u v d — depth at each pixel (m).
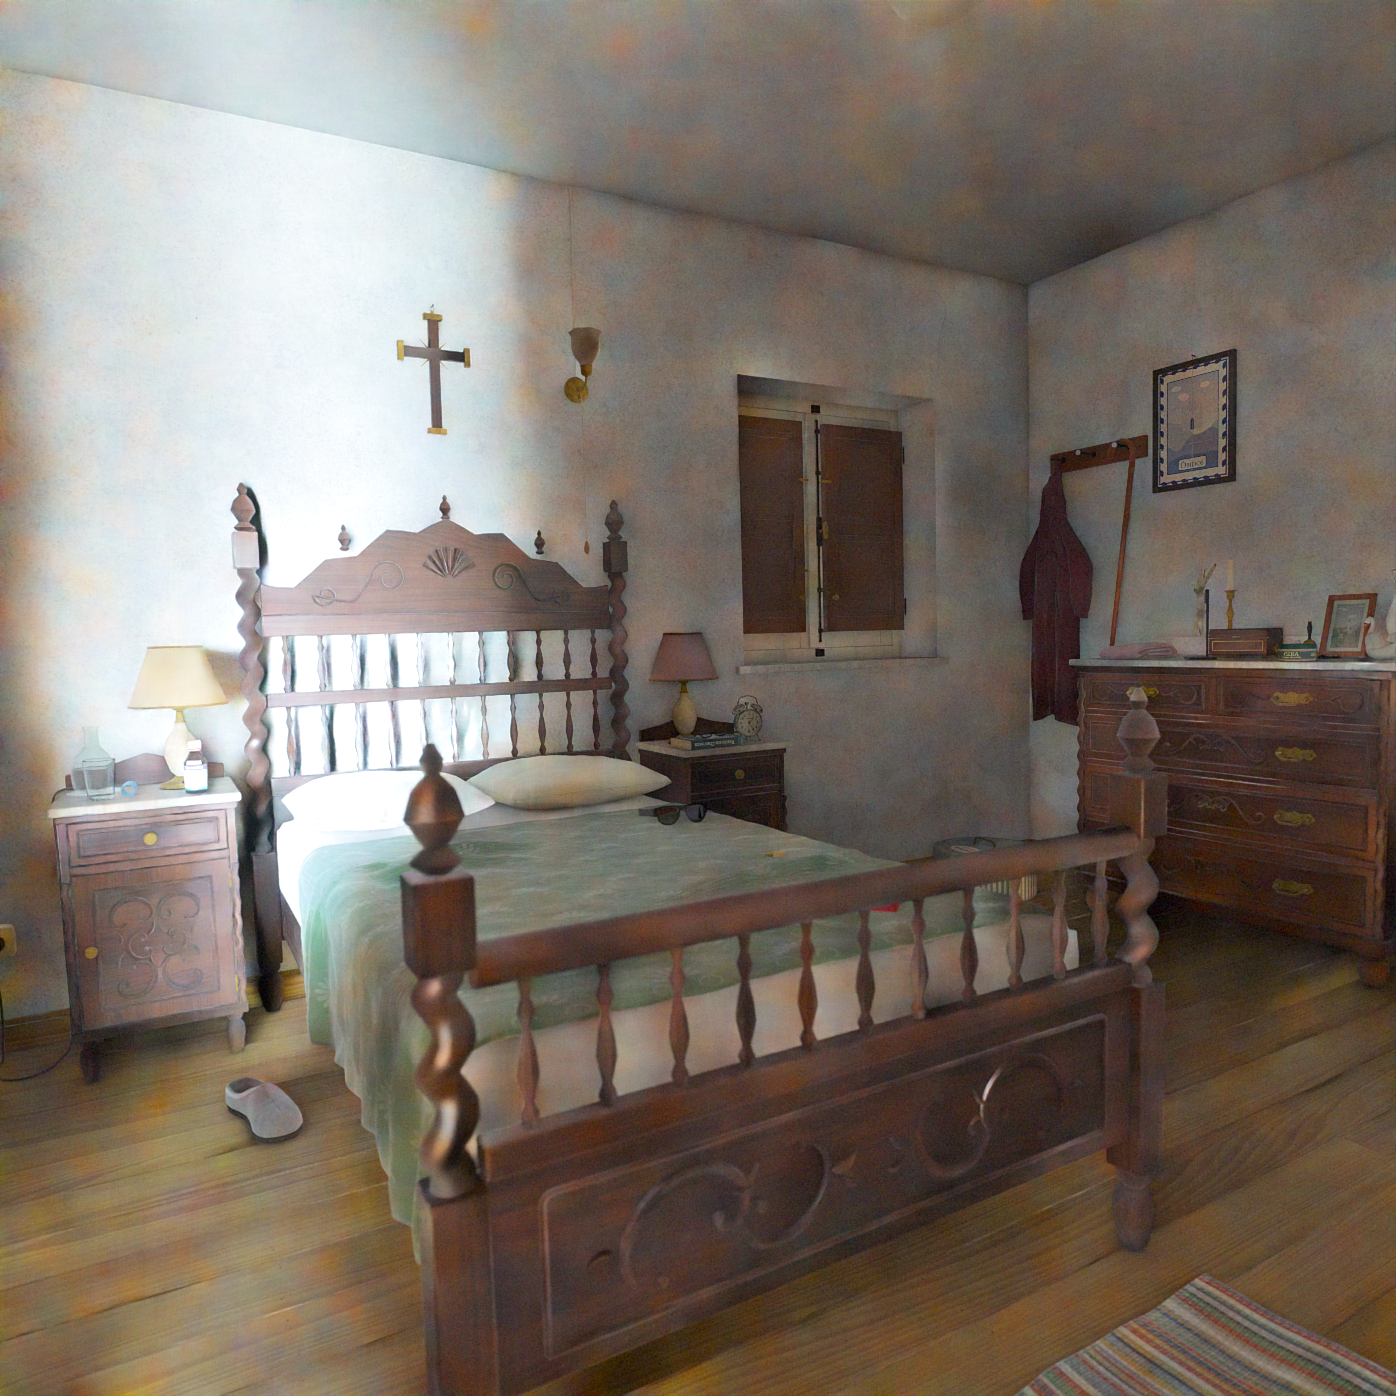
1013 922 1.439
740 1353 1.403
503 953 1.034
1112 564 3.922
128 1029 2.354
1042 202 3.381
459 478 3.039
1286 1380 1.313
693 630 3.476
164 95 2.571
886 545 4.132
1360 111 2.806
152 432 2.623
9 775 2.504
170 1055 2.490
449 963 0.994
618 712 3.262
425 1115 1.222
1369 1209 1.698
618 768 2.834
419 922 0.976
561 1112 1.112
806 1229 1.263
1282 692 2.873
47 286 2.489
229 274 2.694
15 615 2.493
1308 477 3.239
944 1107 1.374
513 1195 1.061
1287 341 3.270
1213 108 2.778
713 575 3.505
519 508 3.139
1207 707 3.085
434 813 0.982
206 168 2.652
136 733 2.641
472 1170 1.038
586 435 3.239
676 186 3.195
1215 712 3.063
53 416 2.511
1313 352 3.199
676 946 1.142
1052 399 4.129
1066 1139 1.506
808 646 3.996
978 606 4.152
